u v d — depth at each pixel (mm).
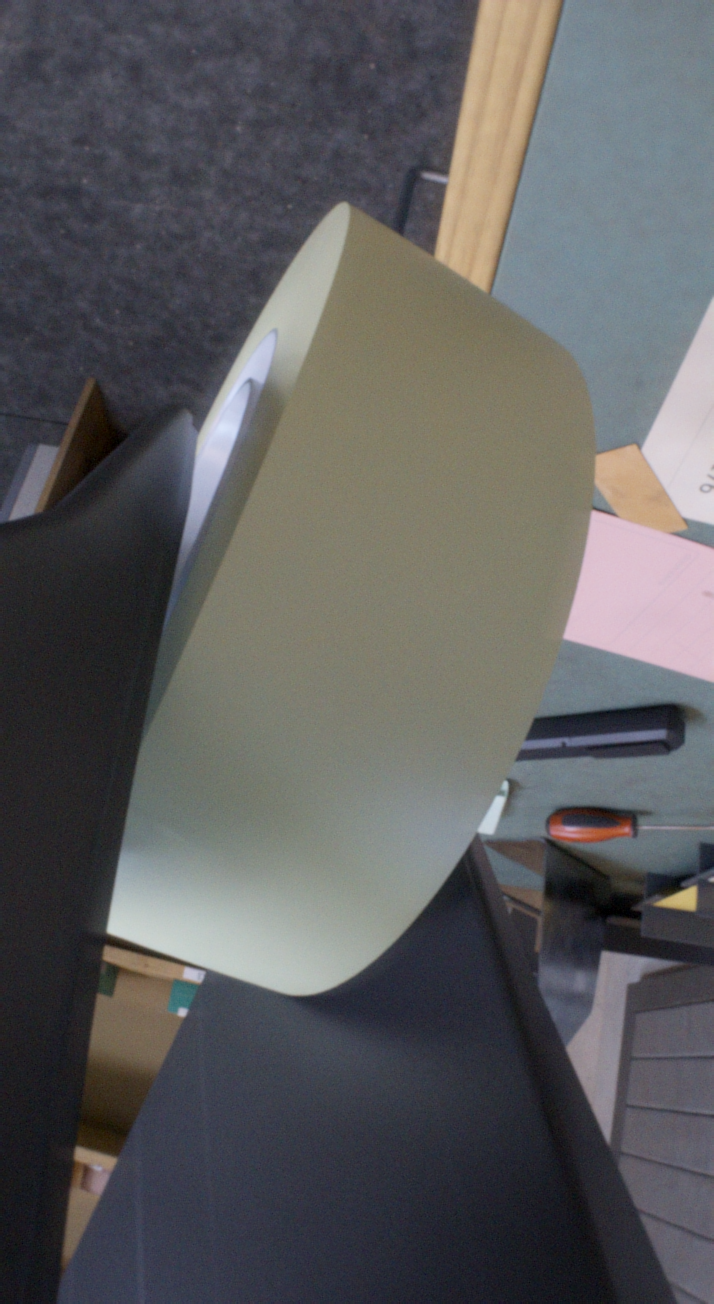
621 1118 1350
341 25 1031
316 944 51
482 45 184
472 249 242
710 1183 996
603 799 651
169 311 1599
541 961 734
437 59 1055
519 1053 51
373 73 1092
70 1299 58
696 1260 968
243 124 1202
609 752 502
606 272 239
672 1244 1046
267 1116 59
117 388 1834
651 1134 1221
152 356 1724
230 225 1389
